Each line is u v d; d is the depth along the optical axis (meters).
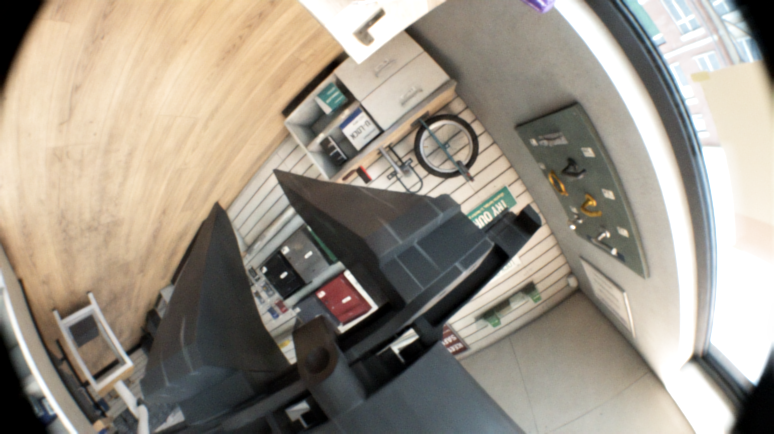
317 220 0.082
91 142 0.441
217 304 0.058
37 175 0.244
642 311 0.621
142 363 2.552
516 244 0.083
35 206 0.269
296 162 1.808
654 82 0.253
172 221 1.380
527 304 1.704
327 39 1.076
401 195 0.066
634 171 0.399
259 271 2.126
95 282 0.887
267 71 0.998
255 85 1.025
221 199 1.785
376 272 0.063
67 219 0.477
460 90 1.359
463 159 1.578
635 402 0.567
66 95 0.240
